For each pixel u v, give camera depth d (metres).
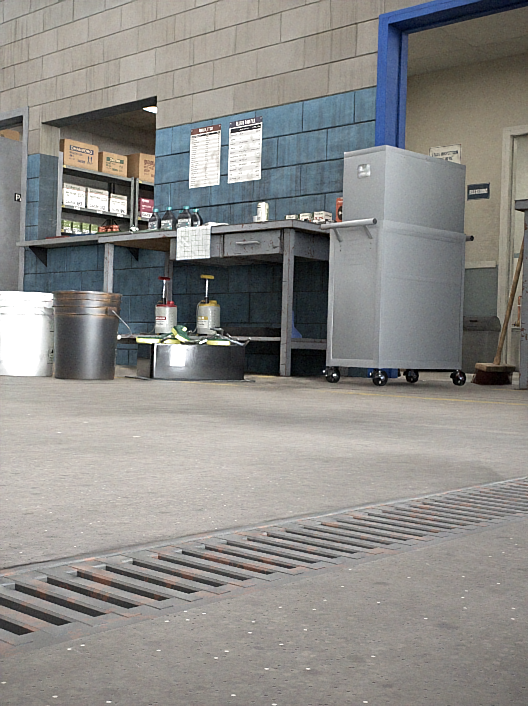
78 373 3.878
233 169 6.328
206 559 0.674
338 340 4.375
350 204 4.345
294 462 1.236
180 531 0.750
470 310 8.215
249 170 6.230
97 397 2.613
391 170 4.217
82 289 7.406
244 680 0.417
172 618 0.509
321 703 0.393
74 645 0.458
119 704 0.385
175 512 0.836
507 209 7.984
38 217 7.829
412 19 5.412
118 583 0.591
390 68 5.529
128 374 4.774
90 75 7.384
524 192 10.056
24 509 0.827
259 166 6.171
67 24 7.602
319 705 0.391
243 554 0.683
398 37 5.584
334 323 4.397
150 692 0.399
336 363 4.379
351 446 1.470
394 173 4.231
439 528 0.803
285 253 5.206
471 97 8.243
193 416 2.005
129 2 7.087
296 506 0.888
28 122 7.929
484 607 0.551
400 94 5.592
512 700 0.403
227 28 6.396
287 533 0.761
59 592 0.559
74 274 7.479
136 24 7.024
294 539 0.744
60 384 3.367
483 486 1.075
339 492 0.985
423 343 4.400
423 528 0.805
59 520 0.781
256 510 0.859
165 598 0.562
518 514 0.891
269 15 6.142
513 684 0.423
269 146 6.117
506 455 1.407
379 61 5.535
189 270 6.598
